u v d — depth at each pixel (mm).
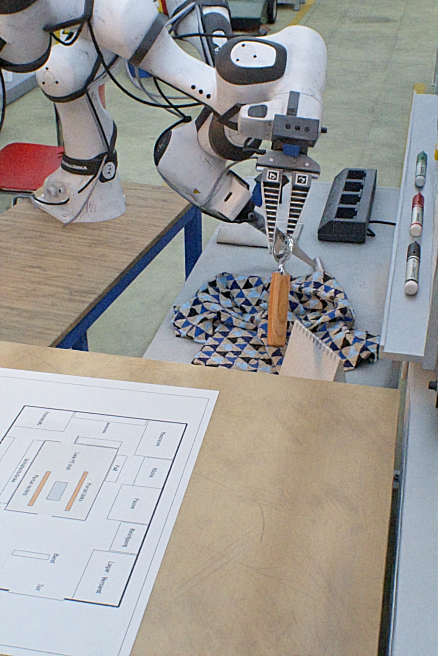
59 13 1414
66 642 751
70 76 1747
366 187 2072
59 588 804
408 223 1426
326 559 835
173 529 872
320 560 834
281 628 764
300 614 778
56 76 1744
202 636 757
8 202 4250
